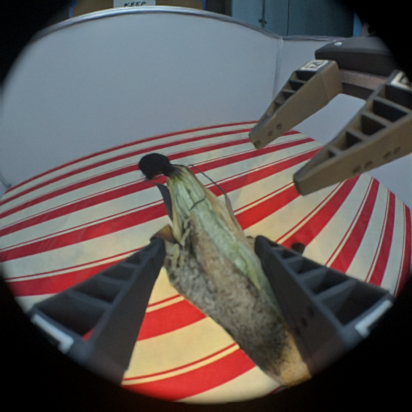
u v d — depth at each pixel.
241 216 0.303
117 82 0.446
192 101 0.650
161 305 0.165
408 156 0.238
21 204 0.277
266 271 0.067
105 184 0.380
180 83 0.571
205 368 0.092
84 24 0.231
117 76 0.432
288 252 0.063
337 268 0.185
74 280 0.166
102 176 0.410
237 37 0.515
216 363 0.098
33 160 0.394
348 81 0.062
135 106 0.544
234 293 0.060
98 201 0.326
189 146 0.559
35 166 0.411
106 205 0.317
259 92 0.779
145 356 0.098
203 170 0.434
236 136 0.645
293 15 0.571
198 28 0.432
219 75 0.620
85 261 0.200
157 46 0.425
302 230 0.266
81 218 0.278
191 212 0.093
